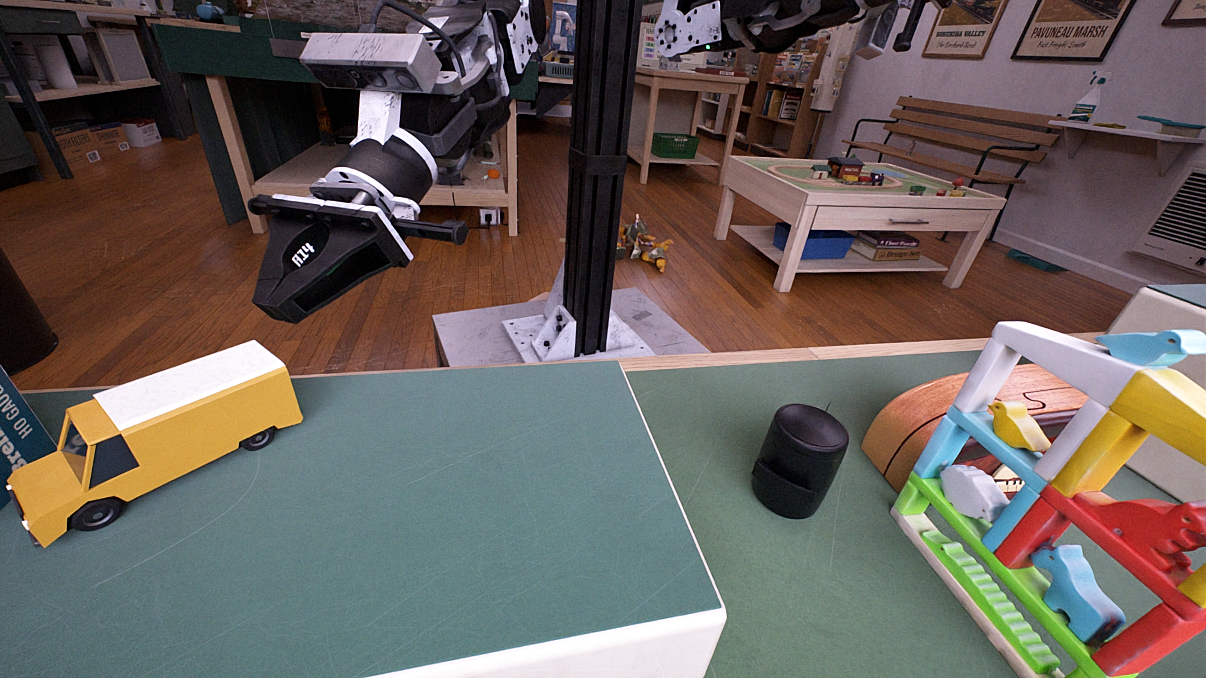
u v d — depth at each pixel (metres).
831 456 0.335
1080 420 0.255
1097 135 2.813
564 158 4.583
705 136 6.796
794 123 5.091
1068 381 0.260
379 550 0.216
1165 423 0.221
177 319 1.628
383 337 1.643
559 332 0.806
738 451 0.435
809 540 0.359
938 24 3.748
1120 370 0.237
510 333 0.833
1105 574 0.358
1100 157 2.803
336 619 0.189
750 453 0.434
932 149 3.838
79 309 1.628
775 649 0.290
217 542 0.213
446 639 0.187
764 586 0.324
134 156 3.298
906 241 2.487
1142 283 2.636
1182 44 2.469
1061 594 0.269
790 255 2.172
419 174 0.340
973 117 3.511
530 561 0.218
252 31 1.888
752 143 5.840
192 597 0.192
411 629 0.189
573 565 0.218
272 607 0.191
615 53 0.572
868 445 0.442
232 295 1.798
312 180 2.335
